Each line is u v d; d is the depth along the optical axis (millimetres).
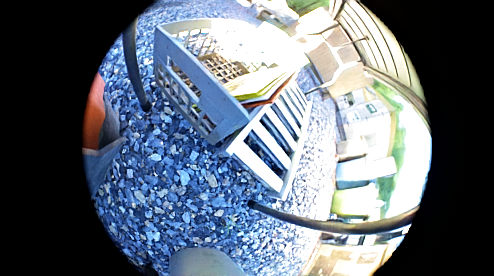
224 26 182
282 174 403
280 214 217
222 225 245
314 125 912
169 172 200
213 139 249
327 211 881
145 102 145
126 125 125
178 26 80
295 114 531
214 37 212
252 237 300
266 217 353
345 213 781
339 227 104
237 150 272
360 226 71
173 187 197
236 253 240
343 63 1009
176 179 210
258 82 182
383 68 147
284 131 426
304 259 498
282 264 345
